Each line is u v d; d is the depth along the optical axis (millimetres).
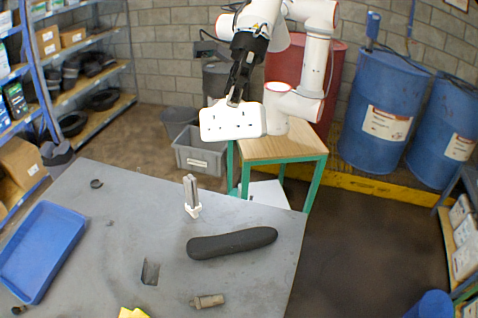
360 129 1744
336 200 1867
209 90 2097
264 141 1136
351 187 1917
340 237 1607
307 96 995
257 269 565
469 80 1588
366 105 1620
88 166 838
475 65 1463
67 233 612
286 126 1171
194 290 522
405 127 1560
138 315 441
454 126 1368
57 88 1856
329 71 1558
